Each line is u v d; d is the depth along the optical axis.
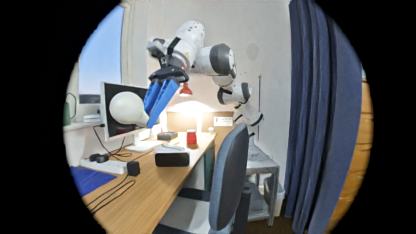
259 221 1.129
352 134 0.546
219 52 0.402
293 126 1.306
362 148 0.833
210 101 1.457
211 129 1.290
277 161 1.448
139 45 1.169
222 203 0.379
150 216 0.327
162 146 0.753
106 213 0.313
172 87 0.319
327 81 0.715
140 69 1.201
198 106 1.484
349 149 0.557
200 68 0.448
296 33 1.077
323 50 0.695
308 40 0.899
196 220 0.616
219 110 1.458
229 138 0.402
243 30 1.304
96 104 0.887
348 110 0.555
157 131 1.394
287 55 1.280
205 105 1.471
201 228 0.568
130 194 0.411
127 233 0.264
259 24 1.272
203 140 1.088
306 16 0.870
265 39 1.287
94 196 0.373
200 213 0.663
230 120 1.442
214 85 1.427
